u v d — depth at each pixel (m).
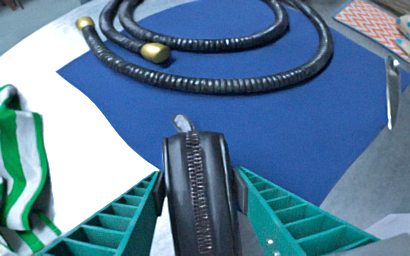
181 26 0.258
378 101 0.221
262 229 0.077
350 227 0.053
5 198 0.168
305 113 0.213
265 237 0.073
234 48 0.233
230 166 0.121
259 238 0.081
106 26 0.237
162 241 0.167
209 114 0.210
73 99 0.217
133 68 0.210
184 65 0.232
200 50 0.233
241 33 0.254
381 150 0.200
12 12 1.678
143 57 0.236
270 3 0.269
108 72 0.228
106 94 0.217
